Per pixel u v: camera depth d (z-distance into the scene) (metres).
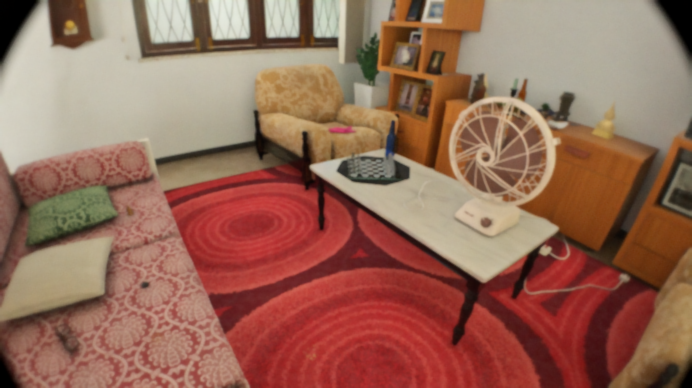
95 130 2.477
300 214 2.199
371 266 1.751
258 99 2.746
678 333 0.760
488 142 1.099
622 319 1.428
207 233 1.973
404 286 1.625
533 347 1.310
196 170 2.798
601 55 1.839
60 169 1.388
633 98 1.767
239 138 3.239
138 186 1.617
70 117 2.325
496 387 1.156
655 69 1.608
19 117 2.093
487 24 2.401
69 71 2.179
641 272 1.640
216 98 2.934
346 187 1.598
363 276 1.680
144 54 2.470
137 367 0.750
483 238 1.247
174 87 2.686
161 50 2.529
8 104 1.999
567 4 1.892
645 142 1.783
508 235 1.269
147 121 2.686
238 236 1.956
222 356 0.803
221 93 2.939
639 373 0.815
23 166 1.339
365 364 1.242
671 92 1.574
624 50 1.718
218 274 1.659
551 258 1.847
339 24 3.227
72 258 0.953
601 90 1.908
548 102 2.220
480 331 1.389
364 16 3.370
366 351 1.294
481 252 1.169
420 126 2.731
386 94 3.343
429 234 1.261
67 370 0.719
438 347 1.316
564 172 1.872
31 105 2.115
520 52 2.268
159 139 2.812
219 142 3.142
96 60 2.257
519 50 2.269
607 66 1.832
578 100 2.047
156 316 0.894
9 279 0.979
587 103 2.005
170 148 2.903
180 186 2.525
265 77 2.709
